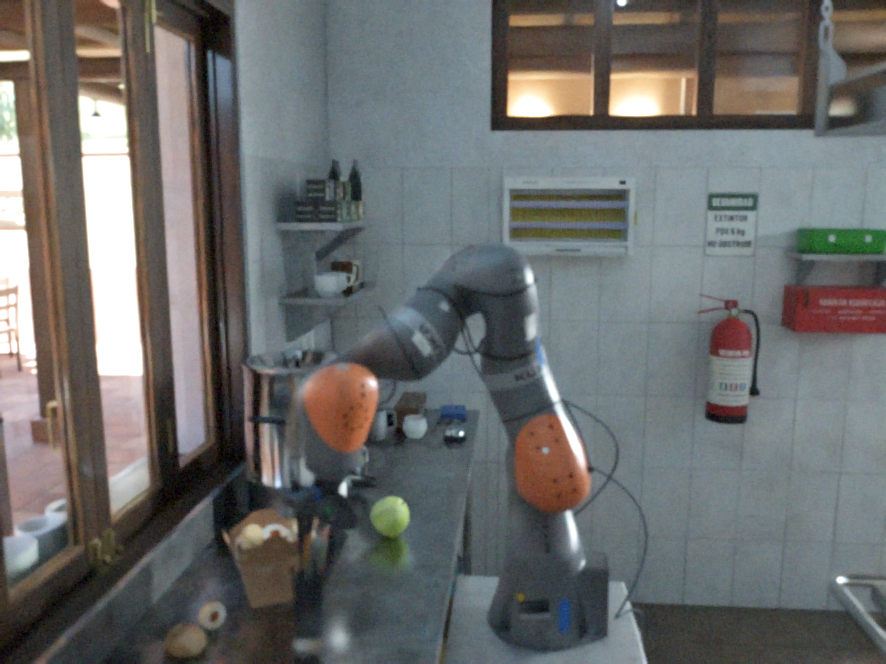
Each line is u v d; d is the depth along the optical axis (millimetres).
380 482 2264
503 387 1549
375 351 1437
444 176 3108
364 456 2005
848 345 3079
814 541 3226
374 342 1434
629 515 3278
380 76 3067
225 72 2102
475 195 3109
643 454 3228
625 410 3203
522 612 1612
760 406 3151
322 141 3049
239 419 2268
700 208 3040
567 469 1520
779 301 3074
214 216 2160
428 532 1923
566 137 3044
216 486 2064
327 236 2528
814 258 2840
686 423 3190
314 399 1345
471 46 3018
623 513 3278
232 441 2281
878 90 1370
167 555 1635
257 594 1557
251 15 2214
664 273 3095
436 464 2419
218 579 1681
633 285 3114
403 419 2805
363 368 1373
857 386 3102
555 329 3172
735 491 3219
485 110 3054
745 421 3014
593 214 3069
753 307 3086
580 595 1628
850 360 3090
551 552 1603
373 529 1940
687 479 3229
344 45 3059
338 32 3053
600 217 3069
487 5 2987
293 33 2630
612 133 3026
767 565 3261
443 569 1730
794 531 3226
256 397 1919
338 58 3070
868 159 2958
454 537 1895
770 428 3163
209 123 2118
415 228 3153
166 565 1631
